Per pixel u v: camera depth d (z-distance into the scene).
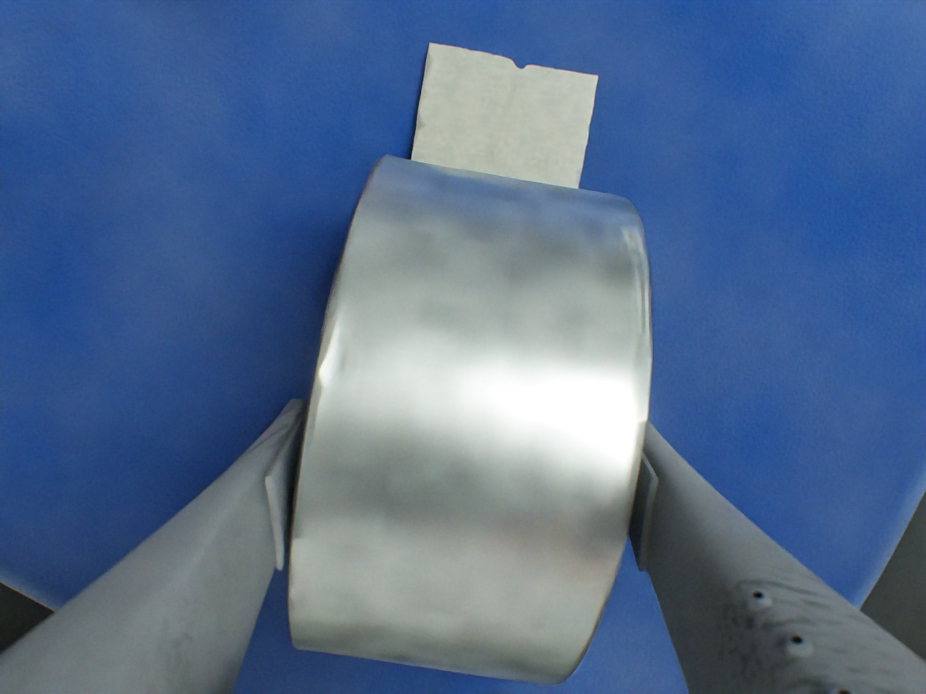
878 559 0.207
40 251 0.195
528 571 0.100
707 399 0.202
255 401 0.201
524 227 0.111
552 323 0.101
